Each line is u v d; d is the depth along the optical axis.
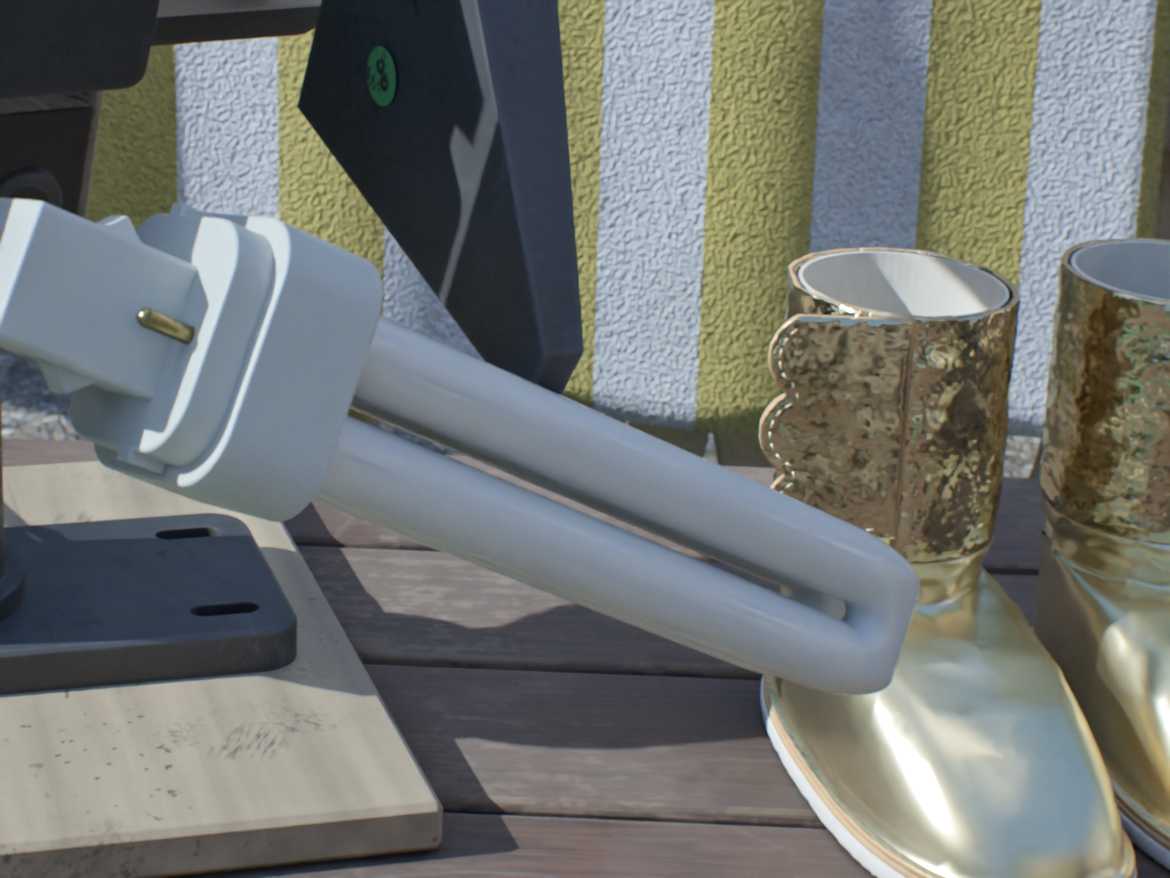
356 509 0.344
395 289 1.535
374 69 0.386
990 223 1.526
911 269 0.616
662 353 1.547
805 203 1.511
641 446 0.365
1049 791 0.548
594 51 1.504
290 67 1.502
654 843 0.571
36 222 0.317
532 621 0.680
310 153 1.513
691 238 1.521
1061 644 0.619
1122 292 0.590
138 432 0.328
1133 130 1.496
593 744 0.614
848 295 0.618
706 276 1.525
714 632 0.375
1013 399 1.556
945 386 0.573
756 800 0.591
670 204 1.519
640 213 1.527
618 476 0.362
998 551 0.732
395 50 0.381
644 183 1.521
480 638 0.669
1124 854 0.553
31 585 0.637
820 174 1.507
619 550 0.364
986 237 1.529
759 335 1.532
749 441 1.626
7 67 0.379
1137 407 0.593
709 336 1.535
